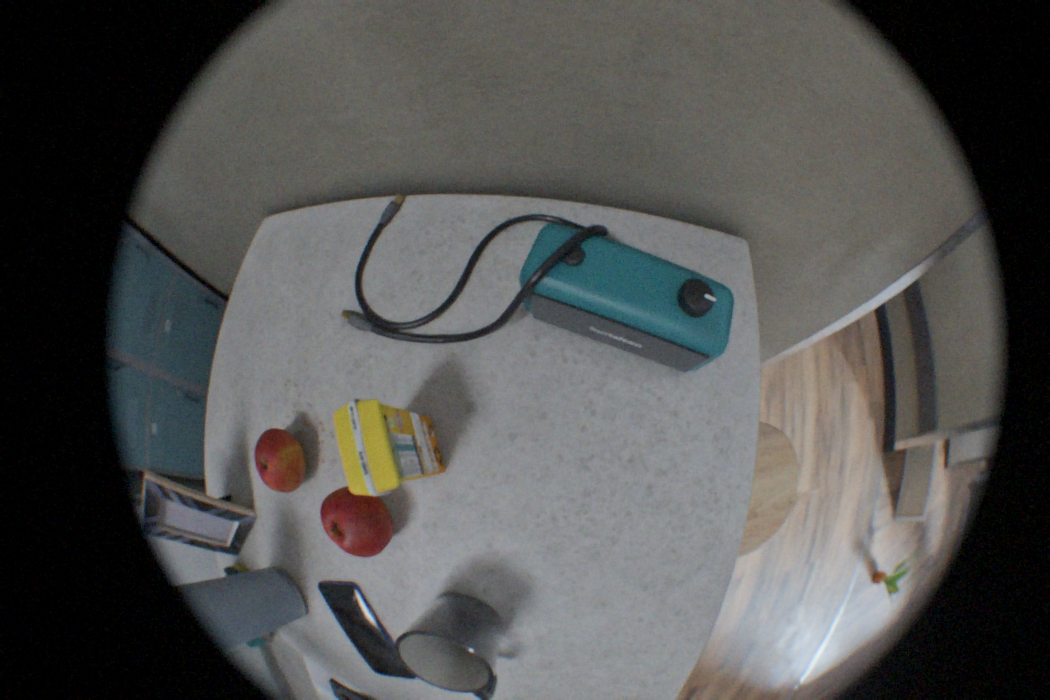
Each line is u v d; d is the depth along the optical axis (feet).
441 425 0.923
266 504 0.788
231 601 0.264
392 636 0.680
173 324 1.658
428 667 0.481
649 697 0.596
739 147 0.747
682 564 0.802
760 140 0.685
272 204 1.150
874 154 0.446
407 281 1.053
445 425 0.923
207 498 0.495
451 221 1.123
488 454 0.903
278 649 1.672
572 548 0.826
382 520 0.716
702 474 0.886
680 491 0.873
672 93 0.638
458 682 0.455
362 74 0.564
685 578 0.785
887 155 0.403
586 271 0.779
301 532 0.777
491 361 0.979
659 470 0.893
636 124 0.784
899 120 0.243
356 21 0.341
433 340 0.972
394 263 1.075
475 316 1.018
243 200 1.034
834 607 2.232
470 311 1.023
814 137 0.560
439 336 0.975
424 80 0.650
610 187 1.083
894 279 0.924
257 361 0.961
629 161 0.942
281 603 0.507
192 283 1.997
